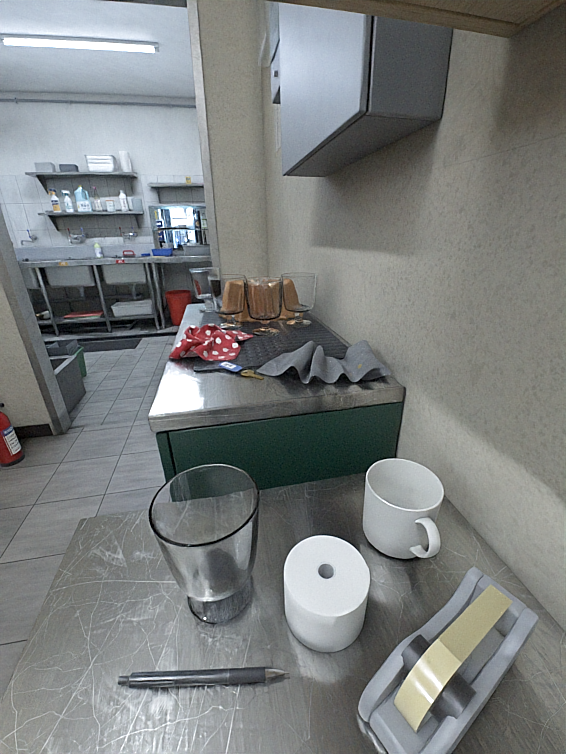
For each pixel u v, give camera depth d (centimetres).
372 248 59.3
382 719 22.2
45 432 188.7
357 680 26.0
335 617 25.7
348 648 28.2
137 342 353.5
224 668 26.3
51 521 132.3
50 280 358.4
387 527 34.6
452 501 44.0
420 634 24.8
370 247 60.0
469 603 29.1
